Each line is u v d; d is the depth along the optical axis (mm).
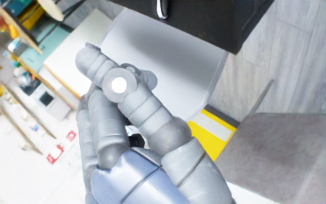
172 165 123
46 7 2075
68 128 3825
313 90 1490
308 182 931
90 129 154
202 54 782
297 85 1564
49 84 3458
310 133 1079
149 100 130
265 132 1349
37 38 4016
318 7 1025
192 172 121
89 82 2564
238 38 346
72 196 3334
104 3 2473
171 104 790
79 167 3465
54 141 3785
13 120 4142
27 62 3818
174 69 825
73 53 2588
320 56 1241
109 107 141
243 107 2344
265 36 1418
